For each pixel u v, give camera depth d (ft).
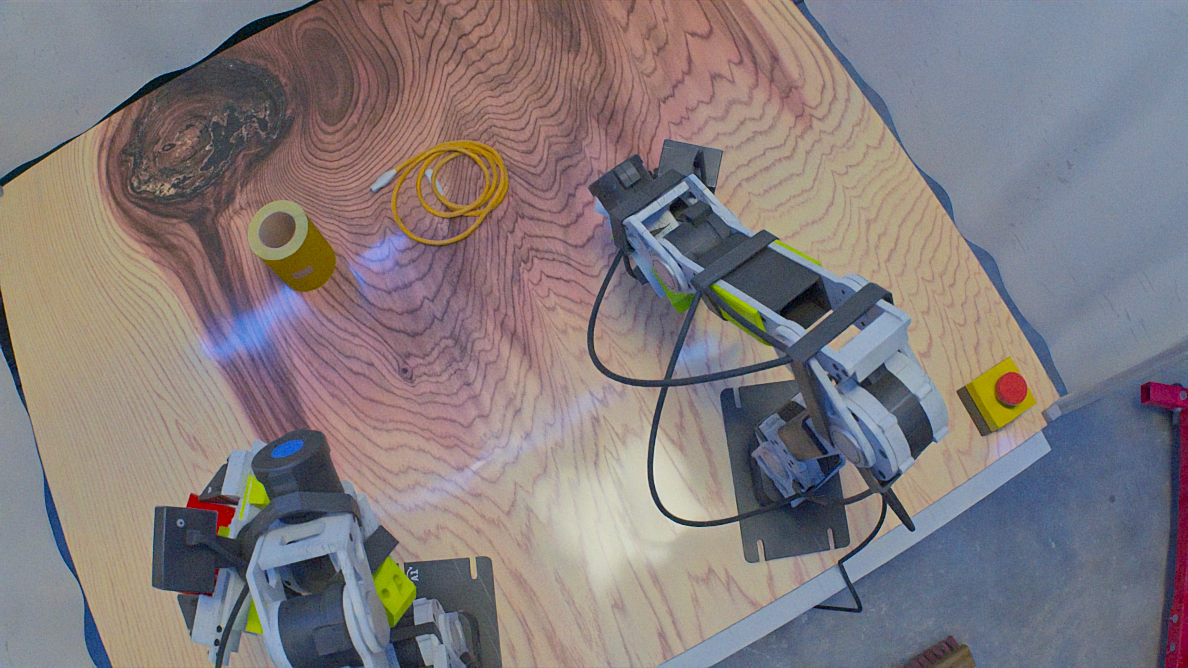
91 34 3.363
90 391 3.428
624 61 3.835
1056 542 5.803
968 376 3.407
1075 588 5.699
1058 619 5.639
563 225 3.608
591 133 3.730
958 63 3.029
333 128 3.761
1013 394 3.119
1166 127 2.200
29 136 3.607
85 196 3.701
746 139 3.716
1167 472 5.920
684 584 3.196
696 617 3.161
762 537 3.208
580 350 3.457
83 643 3.098
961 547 5.818
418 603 2.666
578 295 3.521
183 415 3.396
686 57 3.839
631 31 3.883
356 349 3.468
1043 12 2.454
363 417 3.389
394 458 3.342
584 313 3.500
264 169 3.710
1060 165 2.780
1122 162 2.478
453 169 3.690
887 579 5.770
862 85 6.878
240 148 3.745
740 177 3.664
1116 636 5.577
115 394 3.423
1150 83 2.172
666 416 3.379
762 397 3.360
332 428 3.377
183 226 3.640
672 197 2.631
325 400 3.410
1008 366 3.234
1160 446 5.982
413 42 3.885
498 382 3.424
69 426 3.383
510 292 3.528
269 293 3.542
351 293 3.536
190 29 3.685
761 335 2.064
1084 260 2.897
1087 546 5.784
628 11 3.917
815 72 3.816
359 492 3.305
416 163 3.680
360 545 1.969
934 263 3.547
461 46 3.872
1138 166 2.397
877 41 3.526
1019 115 2.891
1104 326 2.974
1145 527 5.805
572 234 3.596
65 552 5.844
